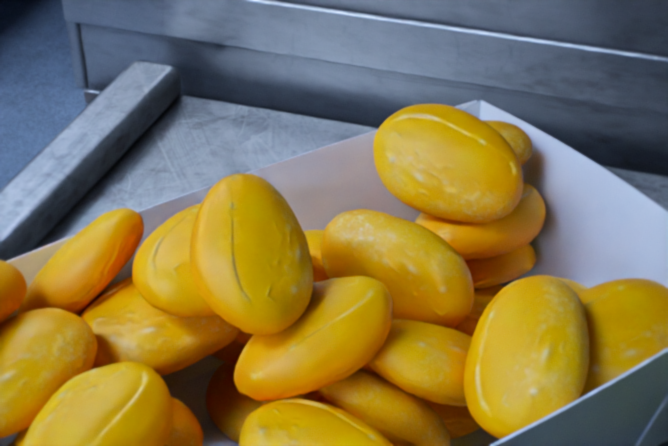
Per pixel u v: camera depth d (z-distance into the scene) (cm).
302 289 33.9
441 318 37.5
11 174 215.6
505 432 33.1
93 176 48.7
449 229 39.2
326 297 34.6
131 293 36.0
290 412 33.3
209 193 34.5
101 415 31.2
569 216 40.9
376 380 34.8
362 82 52.3
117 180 49.3
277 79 53.6
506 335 33.9
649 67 47.5
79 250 35.9
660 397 35.7
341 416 33.3
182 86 55.3
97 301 36.2
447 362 34.7
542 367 33.1
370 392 34.5
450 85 51.0
